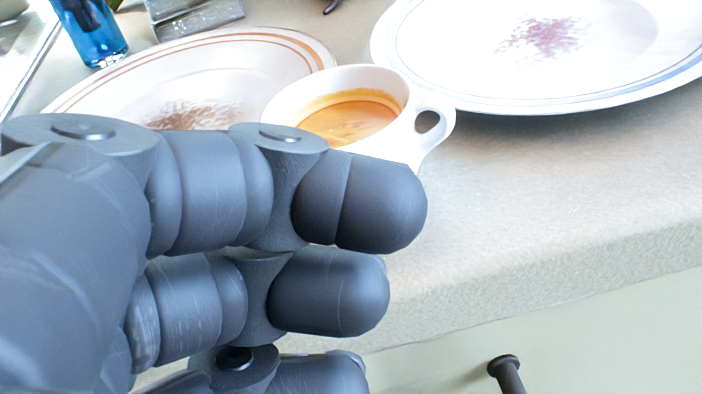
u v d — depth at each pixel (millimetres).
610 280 236
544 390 313
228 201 74
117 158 62
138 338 79
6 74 477
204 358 99
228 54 394
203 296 85
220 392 92
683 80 255
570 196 239
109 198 56
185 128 339
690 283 273
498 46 334
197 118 347
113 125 72
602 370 309
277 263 92
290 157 79
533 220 233
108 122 72
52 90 438
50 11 584
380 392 289
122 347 73
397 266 230
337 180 81
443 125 228
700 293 279
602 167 248
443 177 265
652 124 261
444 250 231
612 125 267
